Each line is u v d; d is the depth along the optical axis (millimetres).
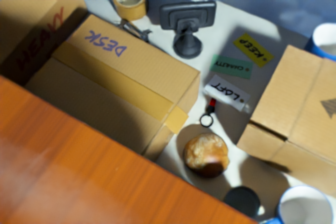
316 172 589
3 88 211
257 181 680
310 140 547
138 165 184
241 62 808
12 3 619
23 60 749
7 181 184
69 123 198
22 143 193
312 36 696
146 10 882
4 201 179
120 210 174
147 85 641
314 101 578
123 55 675
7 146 193
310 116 566
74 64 669
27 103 205
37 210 176
